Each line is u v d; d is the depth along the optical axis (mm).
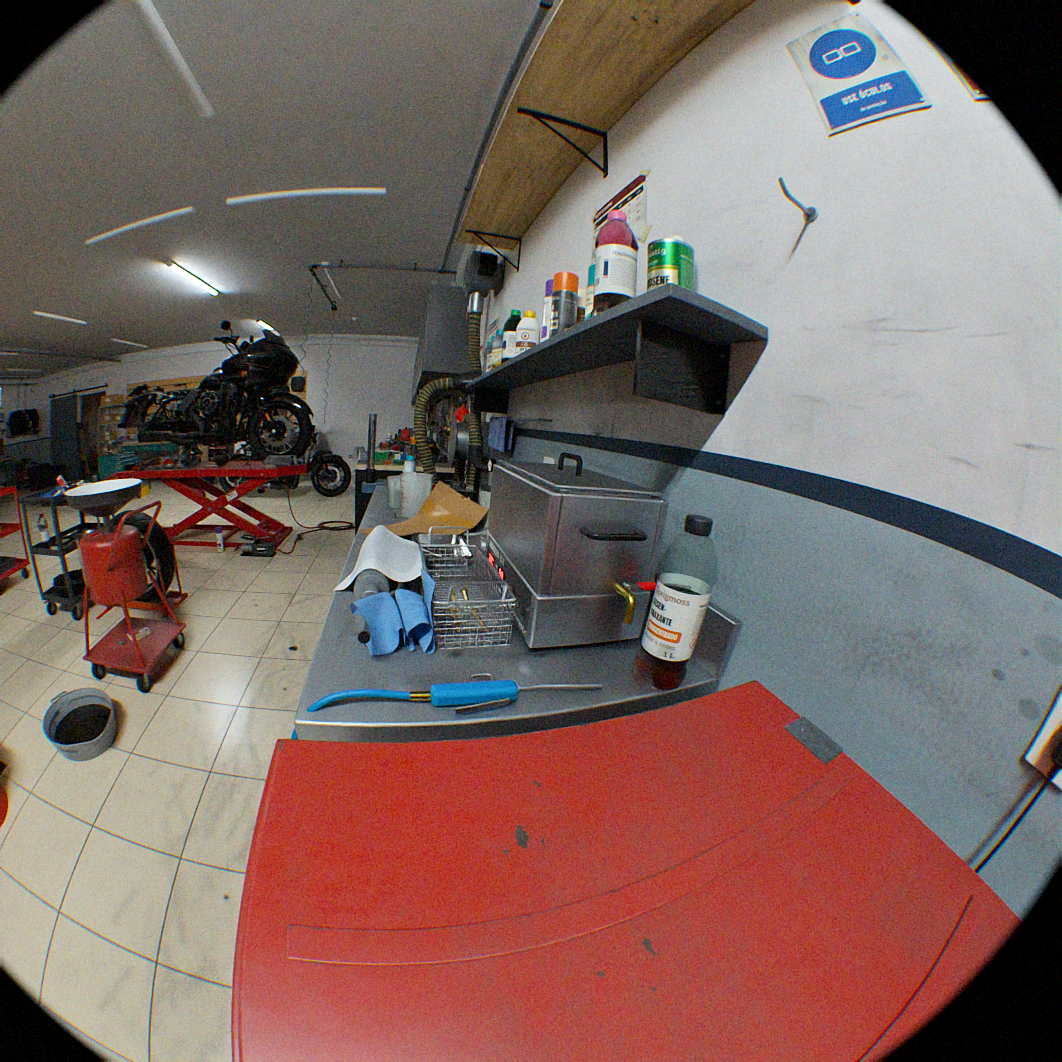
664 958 106
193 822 753
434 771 263
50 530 2720
